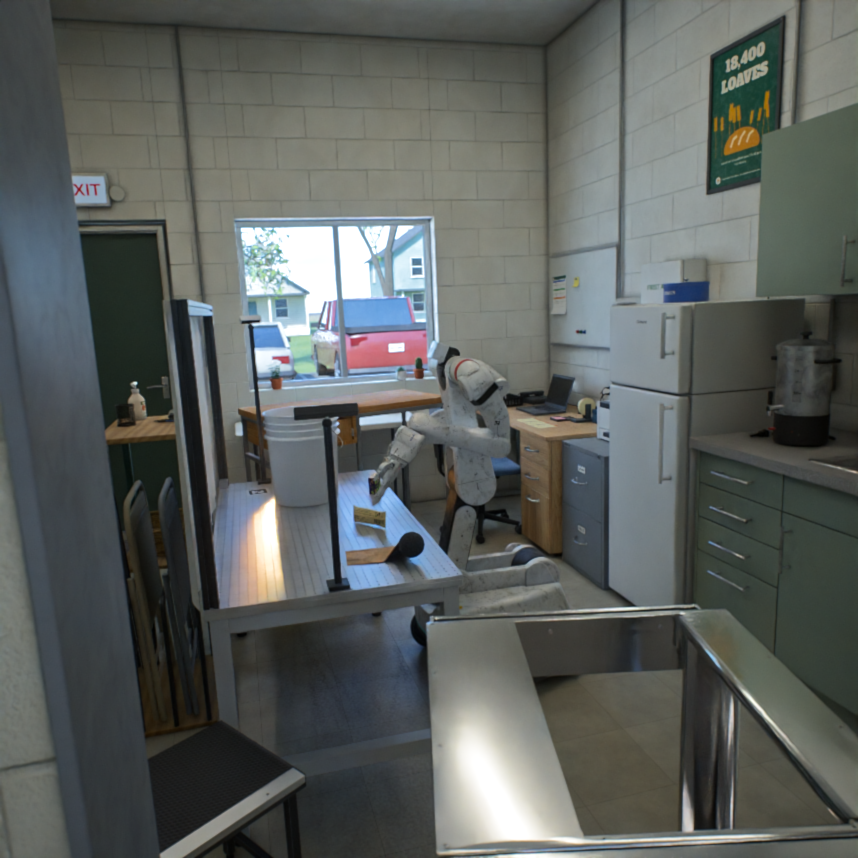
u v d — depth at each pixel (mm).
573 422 4335
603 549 3544
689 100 3576
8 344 368
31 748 414
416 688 2742
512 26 4645
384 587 1930
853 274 2349
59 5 4044
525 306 5327
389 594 1939
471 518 2700
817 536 2281
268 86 4598
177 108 4479
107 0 4008
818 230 2471
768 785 2117
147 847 605
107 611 532
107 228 4524
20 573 396
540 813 781
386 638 3168
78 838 422
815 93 2826
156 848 648
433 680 1068
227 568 2114
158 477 4928
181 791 1610
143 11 4172
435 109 4905
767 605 2534
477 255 5161
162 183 4529
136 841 561
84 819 421
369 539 2323
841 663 2233
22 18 444
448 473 2771
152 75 4411
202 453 1749
